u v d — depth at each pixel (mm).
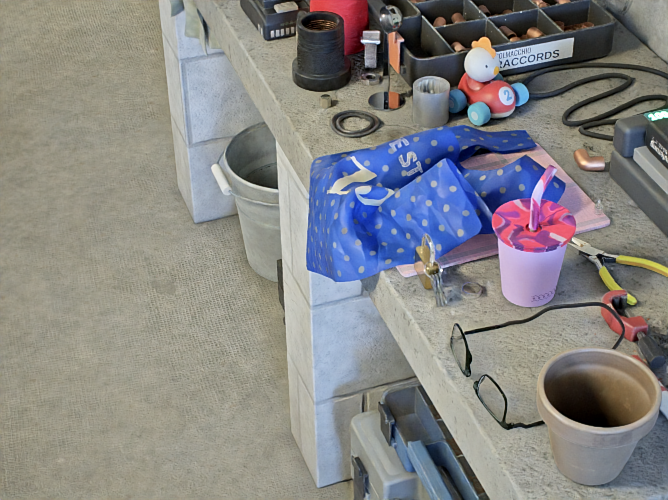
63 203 3049
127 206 3035
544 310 1460
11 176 3139
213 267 2852
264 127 2831
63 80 3489
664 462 1313
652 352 1413
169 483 2364
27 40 3665
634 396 1287
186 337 2674
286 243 2168
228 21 2056
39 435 2464
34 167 3168
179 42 2710
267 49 1983
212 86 2793
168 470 2389
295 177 2019
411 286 1537
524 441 1339
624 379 1295
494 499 1355
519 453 1326
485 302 1512
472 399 1388
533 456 1323
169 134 3273
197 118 2825
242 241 2924
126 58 3576
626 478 1297
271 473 2379
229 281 2814
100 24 3731
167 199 3054
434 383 1460
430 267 1509
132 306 2754
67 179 3125
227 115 2845
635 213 1642
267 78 1916
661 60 1939
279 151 2079
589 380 1309
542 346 1451
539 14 1957
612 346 1449
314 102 1862
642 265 1554
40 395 2548
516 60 1892
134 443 2444
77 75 3508
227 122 2855
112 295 2783
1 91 3450
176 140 2968
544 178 1437
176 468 2393
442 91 1783
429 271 1509
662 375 1412
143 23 3731
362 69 1932
